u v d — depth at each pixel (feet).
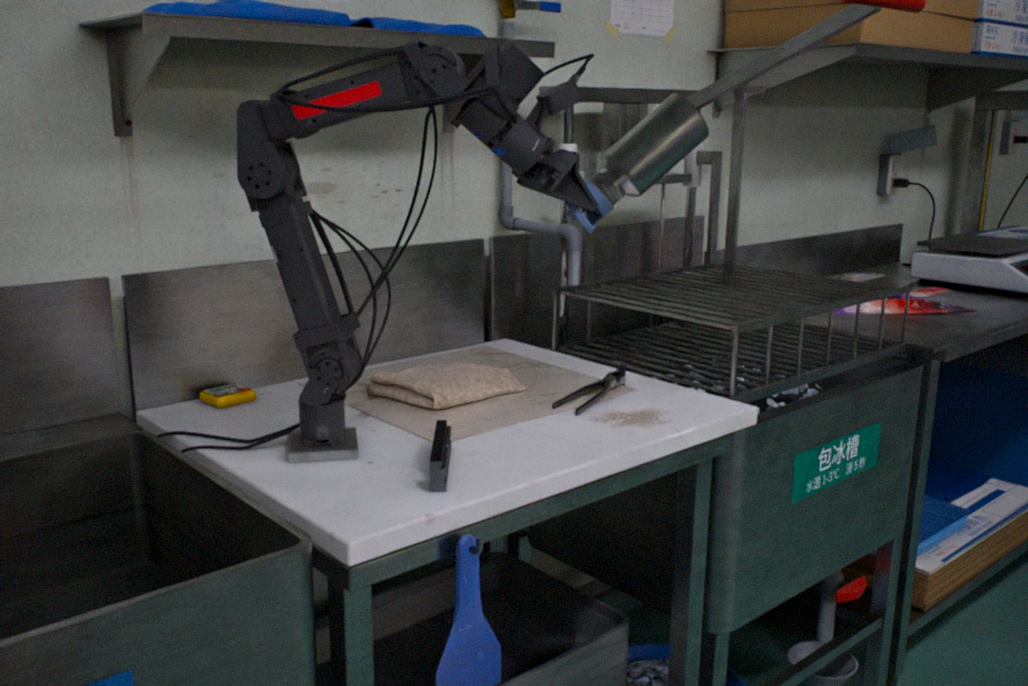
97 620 2.872
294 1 5.190
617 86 6.969
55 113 4.500
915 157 10.165
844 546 6.053
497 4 6.107
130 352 4.742
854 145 9.301
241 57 5.050
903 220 10.245
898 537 6.654
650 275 6.611
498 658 3.877
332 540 3.445
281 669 3.351
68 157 4.573
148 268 4.928
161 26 3.984
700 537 5.013
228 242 5.192
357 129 5.595
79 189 4.633
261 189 3.883
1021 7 8.335
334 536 3.432
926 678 7.324
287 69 5.235
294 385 5.270
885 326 6.863
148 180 4.845
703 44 7.523
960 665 7.501
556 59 6.527
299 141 5.363
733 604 5.293
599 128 6.926
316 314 4.048
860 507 6.101
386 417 4.711
